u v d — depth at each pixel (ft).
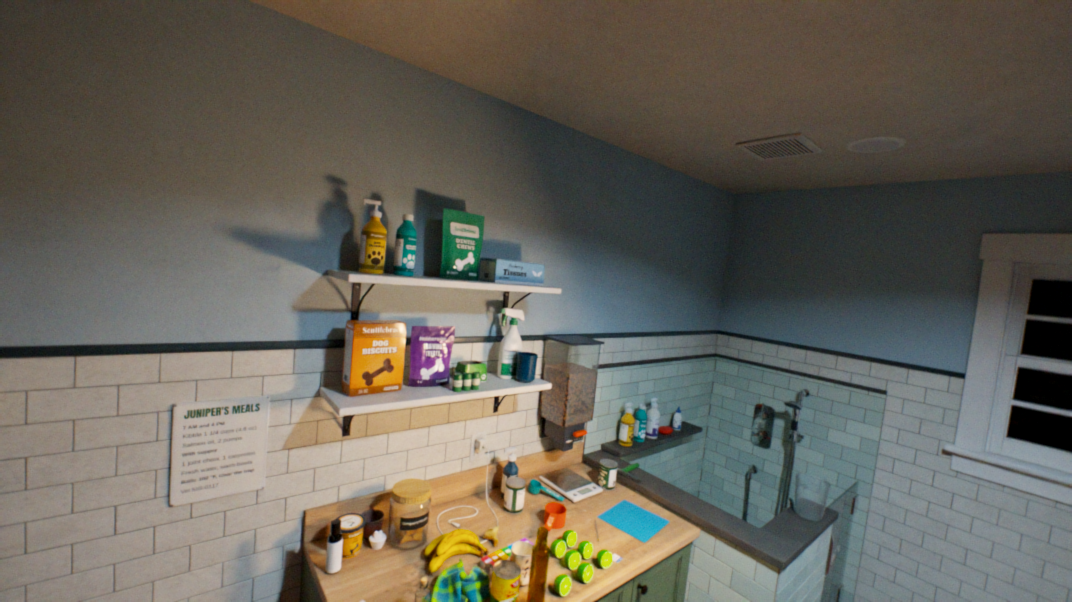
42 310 3.019
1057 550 5.513
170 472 3.589
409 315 4.803
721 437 9.101
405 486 4.507
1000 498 5.950
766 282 8.563
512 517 5.110
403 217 4.321
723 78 4.155
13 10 2.776
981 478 6.109
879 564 6.973
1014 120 4.328
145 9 3.187
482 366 5.022
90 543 3.305
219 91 3.529
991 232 6.138
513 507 5.160
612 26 3.481
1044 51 3.151
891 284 7.023
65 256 3.065
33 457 3.064
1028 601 5.684
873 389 7.106
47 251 3.005
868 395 7.171
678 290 8.156
